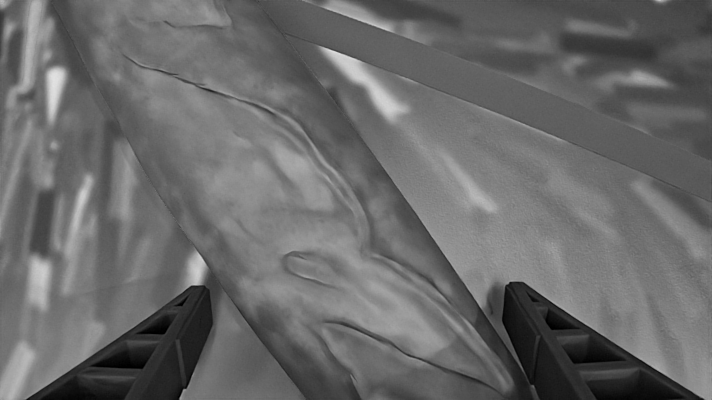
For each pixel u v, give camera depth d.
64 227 0.168
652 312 0.160
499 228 0.165
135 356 0.121
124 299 0.164
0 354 0.162
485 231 0.165
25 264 0.166
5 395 0.159
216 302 0.163
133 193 0.169
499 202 0.167
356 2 0.179
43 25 0.180
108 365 0.114
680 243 0.163
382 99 0.173
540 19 0.176
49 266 0.166
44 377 0.160
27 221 0.169
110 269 0.166
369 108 0.172
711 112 0.170
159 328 0.131
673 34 0.175
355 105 0.173
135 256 0.166
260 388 0.159
